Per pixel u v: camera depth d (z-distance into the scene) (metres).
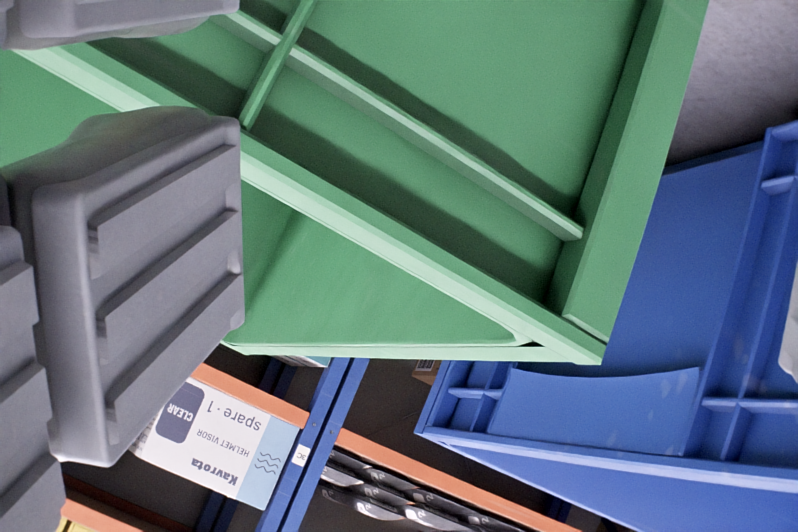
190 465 1.787
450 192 0.215
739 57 0.343
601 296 0.221
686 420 0.329
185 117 0.068
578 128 0.236
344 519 2.452
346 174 0.203
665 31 0.242
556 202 0.230
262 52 0.196
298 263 0.429
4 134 0.421
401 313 0.301
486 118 0.222
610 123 0.239
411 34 0.214
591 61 0.241
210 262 0.069
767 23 0.316
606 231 0.224
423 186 0.212
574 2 0.240
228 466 1.822
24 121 0.426
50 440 0.055
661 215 0.422
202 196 0.066
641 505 0.568
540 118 0.230
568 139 0.234
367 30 0.209
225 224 0.071
